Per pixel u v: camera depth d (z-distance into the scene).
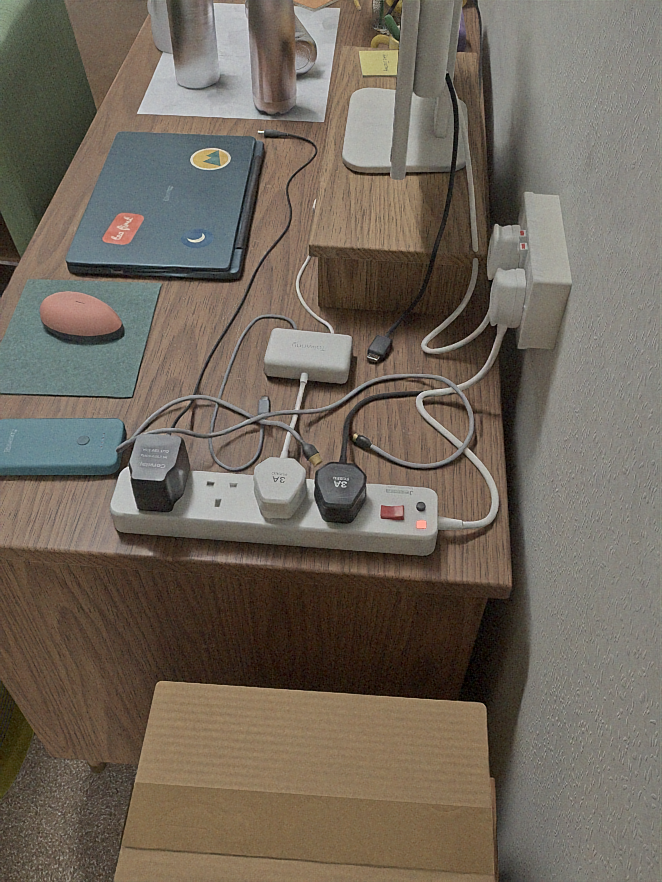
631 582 0.543
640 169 0.589
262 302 1.062
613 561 0.586
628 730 0.528
